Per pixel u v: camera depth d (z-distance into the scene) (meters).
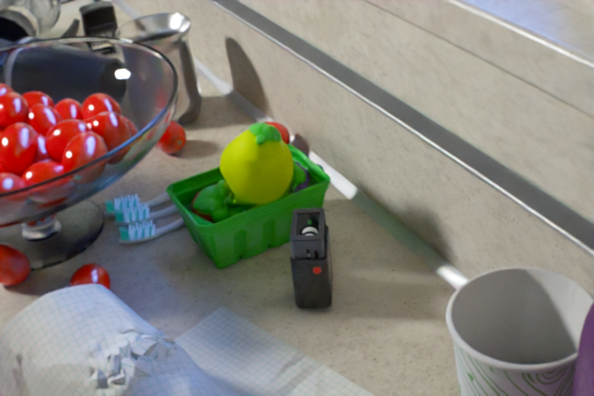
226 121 0.883
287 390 0.562
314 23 0.711
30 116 0.703
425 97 0.600
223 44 0.908
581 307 0.451
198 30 0.963
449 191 0.609
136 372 0.486
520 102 0.507
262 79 0.845
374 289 0.640
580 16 0.425
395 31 0.604
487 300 0.475
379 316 0.615
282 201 0.661
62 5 1.412
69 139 0.625
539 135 0.501
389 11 0.523
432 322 0.603
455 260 0.634
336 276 0.657
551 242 0.521
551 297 0.468
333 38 0.691
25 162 0.634
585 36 0.405
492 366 0.413
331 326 0.611
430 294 0.628
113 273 0.688
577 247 0.499
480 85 0.537
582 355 0.333
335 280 0.653
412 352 0.581
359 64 0.668
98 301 0.528
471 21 0.452
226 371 0.583
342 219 0.718
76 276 0.636
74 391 0.497
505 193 0.545
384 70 0.637
